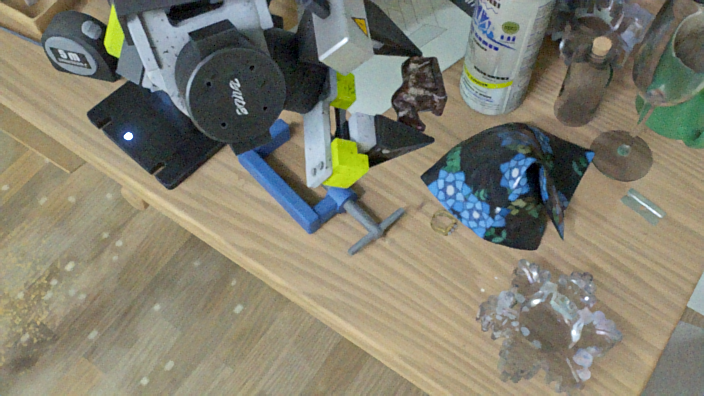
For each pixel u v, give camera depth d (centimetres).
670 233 63.3
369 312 60.2
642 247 62.7
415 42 74.8
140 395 133.1
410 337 59.0
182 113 65.7
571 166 66.5
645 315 59.5
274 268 62.4
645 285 60.9
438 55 73.9
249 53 38.6
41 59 75.1
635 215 64.3
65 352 137.5
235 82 39.0
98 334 139.2
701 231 63.3
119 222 151.6
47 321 140.8
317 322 139.5
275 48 46.5
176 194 66.4
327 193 63.9
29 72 74.2
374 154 50.5
